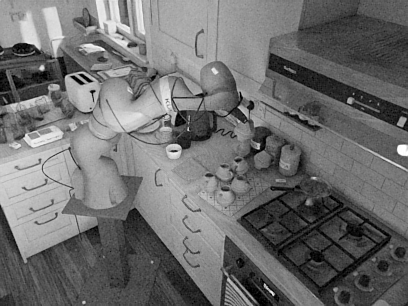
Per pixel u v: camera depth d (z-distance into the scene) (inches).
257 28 58.65
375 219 68.02
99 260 101.59
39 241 99.73
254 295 65.80
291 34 50.30
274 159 78.49
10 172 85.65
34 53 142.80
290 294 55.35
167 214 91.47
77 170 75.19
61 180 94.25
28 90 158.31
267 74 51.83
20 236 95.44
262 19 57.17
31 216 94.37
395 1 53.33
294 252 61.08
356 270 58.70
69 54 134.39
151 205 100.22
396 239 64.08
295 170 76.97
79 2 153.41
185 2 72.31
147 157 90.49
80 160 68.53
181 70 106.67
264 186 74.44
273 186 67.82
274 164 80.20
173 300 92.78
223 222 66.42
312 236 63.96
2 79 143.64
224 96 52.17
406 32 50.69
